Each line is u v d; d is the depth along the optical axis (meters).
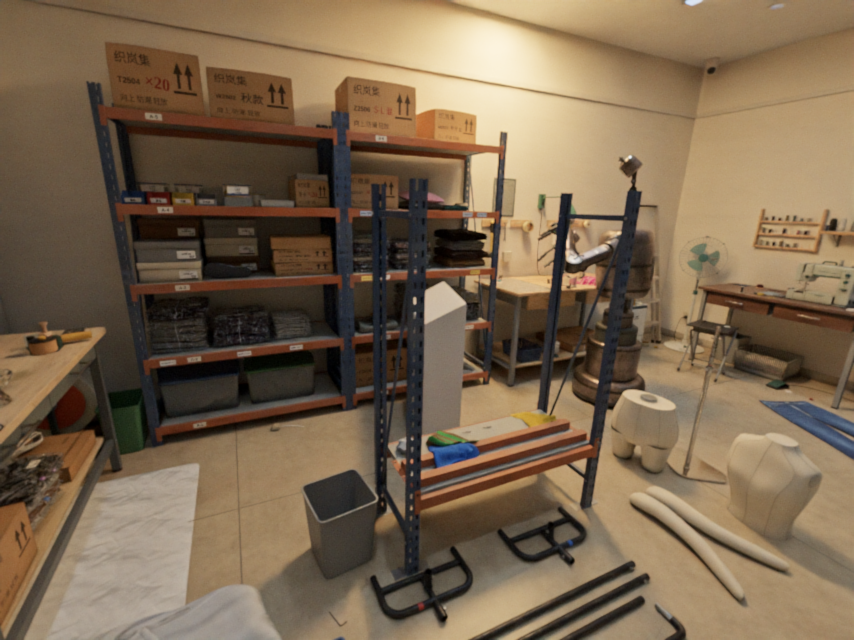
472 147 2.784
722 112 4.087
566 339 3.798
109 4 2.222
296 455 2.372
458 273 2.994
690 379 3.590
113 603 1.475
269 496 2.034
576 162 3.830
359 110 2.505
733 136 4.039
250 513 1.919
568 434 1.906
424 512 1.950
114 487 2.072
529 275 3.940
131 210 2.078
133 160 2.438
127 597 1.498
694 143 4.378
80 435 1.998
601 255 2.642
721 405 3.114
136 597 1.499
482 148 2.818
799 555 1.752
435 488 1.583
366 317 3.276
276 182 2.796
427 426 2.375
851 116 3.273
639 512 1.983
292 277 2.519
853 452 2.516
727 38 3.484
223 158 2.629
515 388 3.329
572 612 1.455
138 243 2.168
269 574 1.605
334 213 2.509
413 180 1.202
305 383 2.821
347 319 2.722
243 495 2.036
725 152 4.117
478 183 3.452
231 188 2.288
